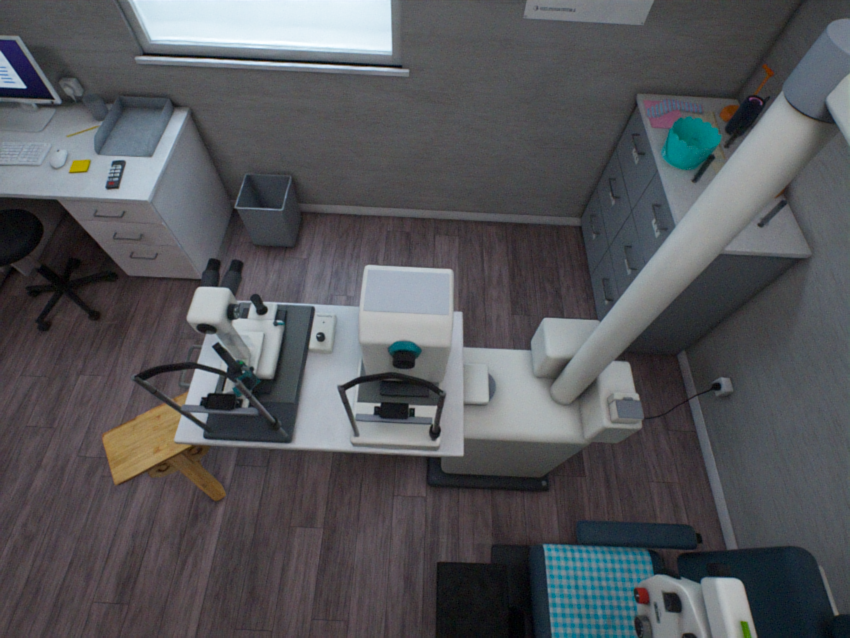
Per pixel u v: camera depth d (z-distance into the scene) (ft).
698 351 7.633
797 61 5.830
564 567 4.887
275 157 8.406
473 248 9.289
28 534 6.478
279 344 4.817
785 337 5.826
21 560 6.314
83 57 6.840
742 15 5.963
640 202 6.795
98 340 8.021
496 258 9.180
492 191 8.938
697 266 2.794
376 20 6.379
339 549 6.515
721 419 6.970
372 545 6.553
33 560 6.320
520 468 6.315
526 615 4.924
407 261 9.076
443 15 6.131
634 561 4.934
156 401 7.508
